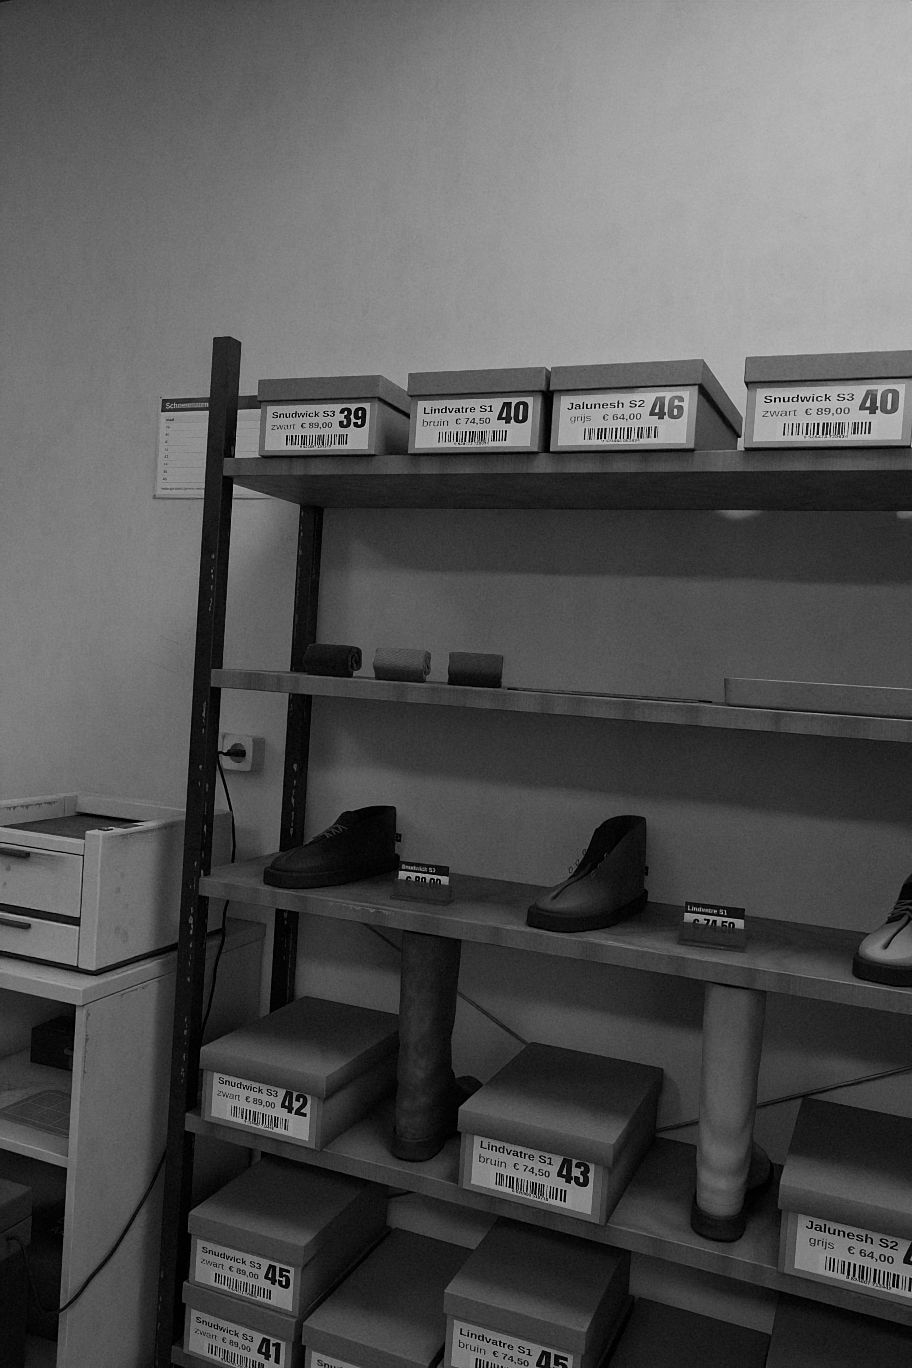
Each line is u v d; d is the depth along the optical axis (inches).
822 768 70.14
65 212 93.70
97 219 92.38
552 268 76.98
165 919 75.69
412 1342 66.94
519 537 77.99
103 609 92.27
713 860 72.81
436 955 66.73
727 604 72.41
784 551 71.00
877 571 68.84
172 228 89.43
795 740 70.78
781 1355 60.22
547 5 77.06
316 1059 70.30
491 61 78.69
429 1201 80.86
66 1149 69.44
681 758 73.61
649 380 59.57
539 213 77.34
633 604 74.83
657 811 74.25
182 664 89.19
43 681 94.80
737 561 72.15
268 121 85.89
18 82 95.66
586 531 76.09
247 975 84.16
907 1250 54.90
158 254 89.98
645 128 74.41
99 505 92.40
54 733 94.35
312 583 82.35
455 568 79.90
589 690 76.05
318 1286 70.94
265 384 68.90
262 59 86.08
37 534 95.00
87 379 92.85
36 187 94.92
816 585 70.25
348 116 83.16
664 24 73.89
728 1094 59.80
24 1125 72.47
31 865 71.19
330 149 83.77
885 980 56.20
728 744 72.41
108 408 92.00
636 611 74.76
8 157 96.13
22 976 68.74
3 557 96.50
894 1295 55.14
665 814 74.04
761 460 57.87
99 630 92.44
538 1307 63.26
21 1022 85.63
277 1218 71.32
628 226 74.88
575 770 76.45
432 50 80.47
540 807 77.45
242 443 86.75
